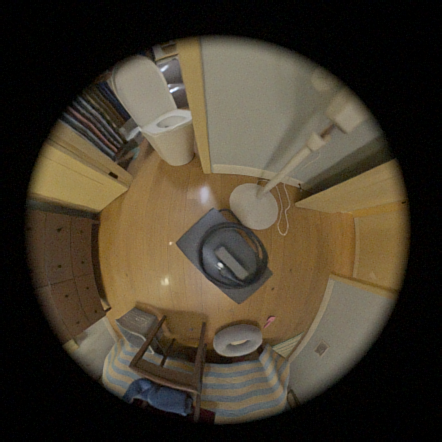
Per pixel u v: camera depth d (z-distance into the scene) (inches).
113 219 20.71
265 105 4.18
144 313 17.15
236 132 9.59
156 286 19.14
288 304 18.49
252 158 15.36
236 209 19.98
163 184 21.50
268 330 17.53
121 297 18.15
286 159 12.94
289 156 11.84
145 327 12.09
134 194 21.38
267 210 19.32
